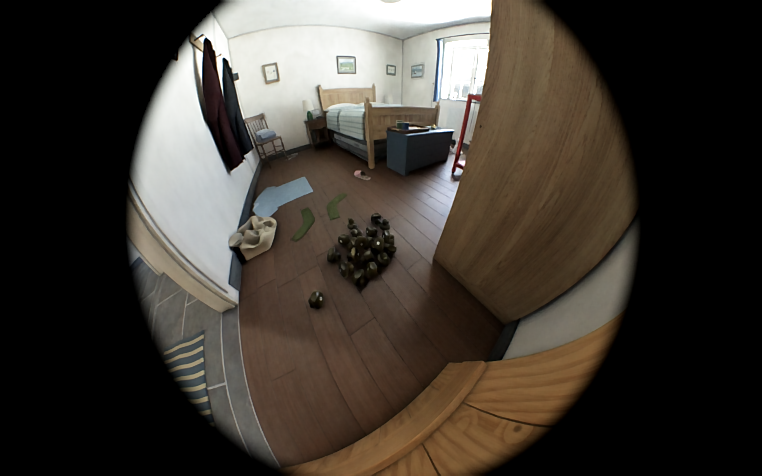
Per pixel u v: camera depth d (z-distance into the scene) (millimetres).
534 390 81
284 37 1413
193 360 263
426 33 2056
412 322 593
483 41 1456
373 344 529
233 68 1210
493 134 347
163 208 245
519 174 328
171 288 496
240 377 332
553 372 75
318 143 2953
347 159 2176
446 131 1686
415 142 1483
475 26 1341
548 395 55
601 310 98
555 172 240
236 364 367
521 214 359
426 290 703
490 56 241
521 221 365
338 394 379
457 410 172
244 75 1406
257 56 1354
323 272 785
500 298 515
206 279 424
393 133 1505
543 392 65
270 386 350
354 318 609
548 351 112
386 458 111
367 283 740
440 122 2978
